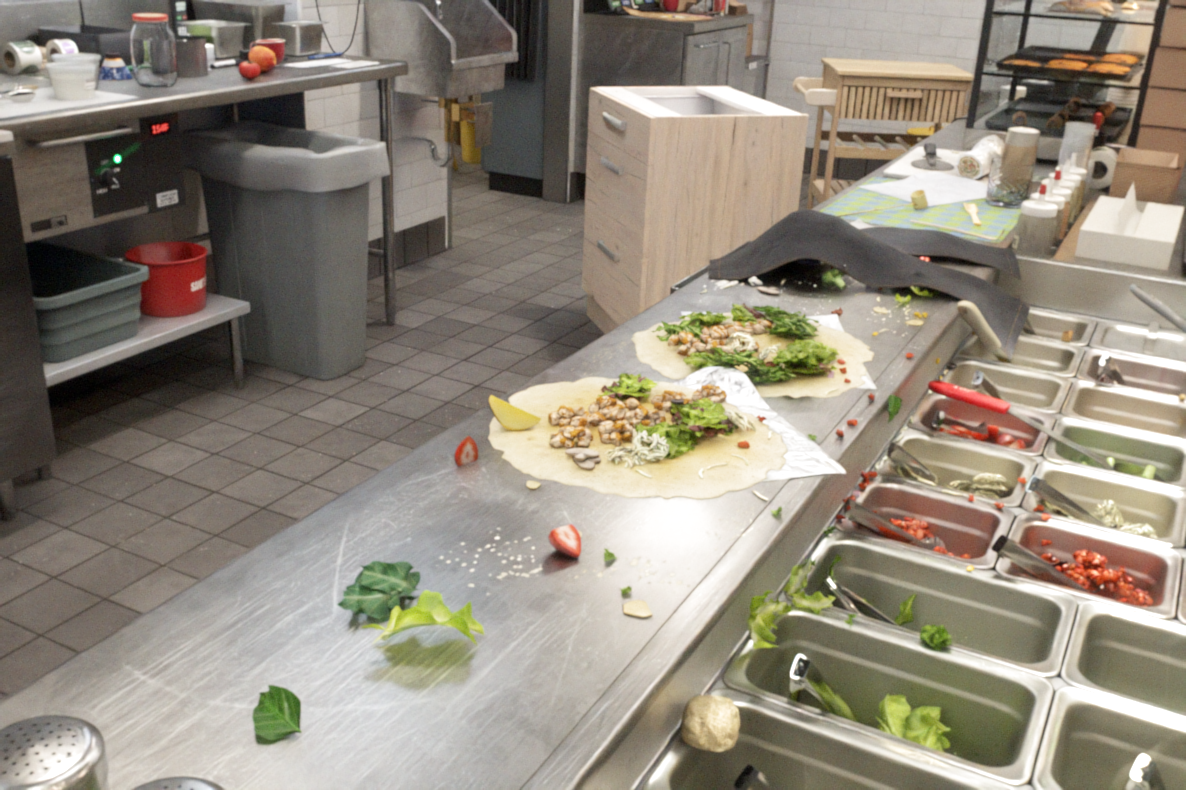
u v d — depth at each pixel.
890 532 1.292
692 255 3.650
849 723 0.983
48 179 2.771
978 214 2.352
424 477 1.185
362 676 0.878
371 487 1.160
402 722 0.831
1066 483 1.467
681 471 1.216
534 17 5.582
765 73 6.679
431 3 4.533
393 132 4.524
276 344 3.638
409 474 1.190
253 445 3.160
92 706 0.833
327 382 3.590
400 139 4.574
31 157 2.718
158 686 0.857
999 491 1.481
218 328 3.995
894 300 1.802
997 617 1.215
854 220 2.266
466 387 3.600
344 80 3.517
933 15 6.207
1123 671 1.167
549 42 5.617
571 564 1.040
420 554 1.045
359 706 0.845
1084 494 1.461
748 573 1.045
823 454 1.274
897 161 2.781
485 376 3.689
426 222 4.838
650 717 0.903
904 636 1.105
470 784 0.775
